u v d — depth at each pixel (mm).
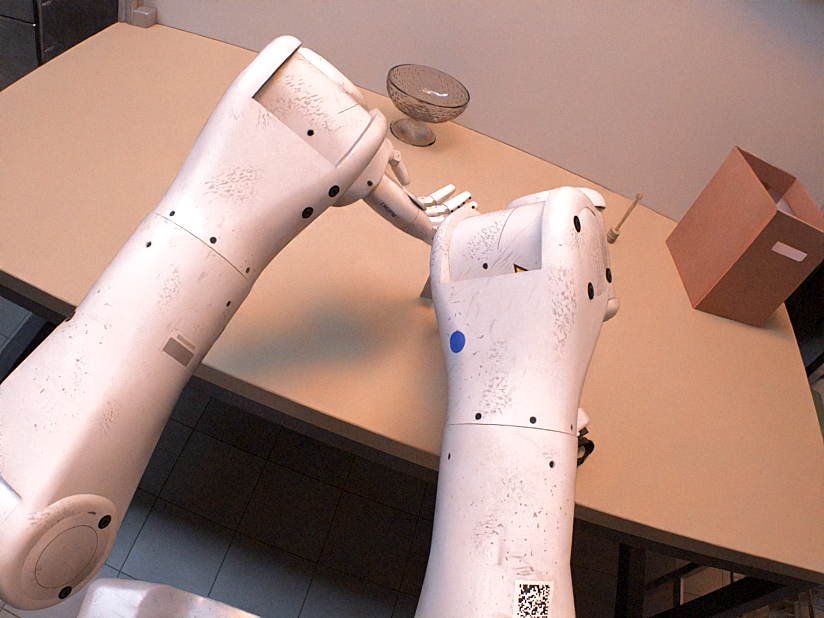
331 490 1329
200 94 915
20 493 232
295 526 1244
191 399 1375
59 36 1264
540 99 1002
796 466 737
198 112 878
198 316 298
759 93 859
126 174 737
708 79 876
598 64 923
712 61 851
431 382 656
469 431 296
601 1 842
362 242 778
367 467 1397
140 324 279
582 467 634
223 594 1093
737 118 907
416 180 912
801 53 780
